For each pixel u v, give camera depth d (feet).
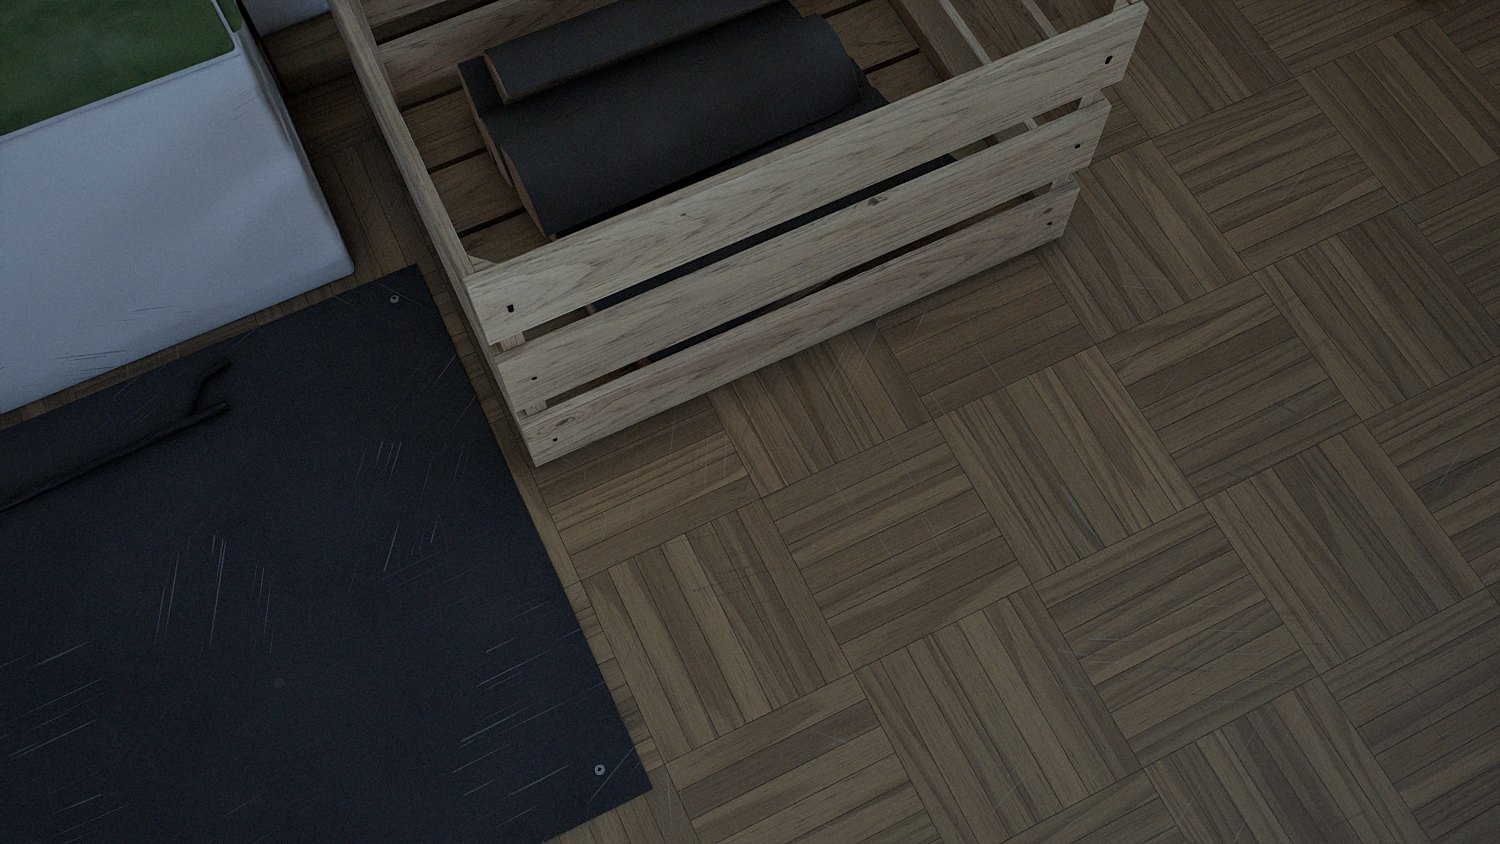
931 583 3.473
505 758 3.288
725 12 3.821
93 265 3.350
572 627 3.423
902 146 3.017
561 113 3.787
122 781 3.272
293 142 3.503
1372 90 4.112
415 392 3.702
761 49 3.705
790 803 3.246
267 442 3.643
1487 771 3.266
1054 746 3.298
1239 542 3.513
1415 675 3.365
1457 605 3.439
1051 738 3.306
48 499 3.578
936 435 3.645
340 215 3.951
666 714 3.337
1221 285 3.832
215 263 3.550
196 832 3.221
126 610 3.450
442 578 3.480
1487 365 3.721
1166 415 3.665
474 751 3.296
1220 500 3.562
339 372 3.729
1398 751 3.288
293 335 3.778
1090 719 3.325
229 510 3.562
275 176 3.375
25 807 3.248
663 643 3.412
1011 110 3.103
